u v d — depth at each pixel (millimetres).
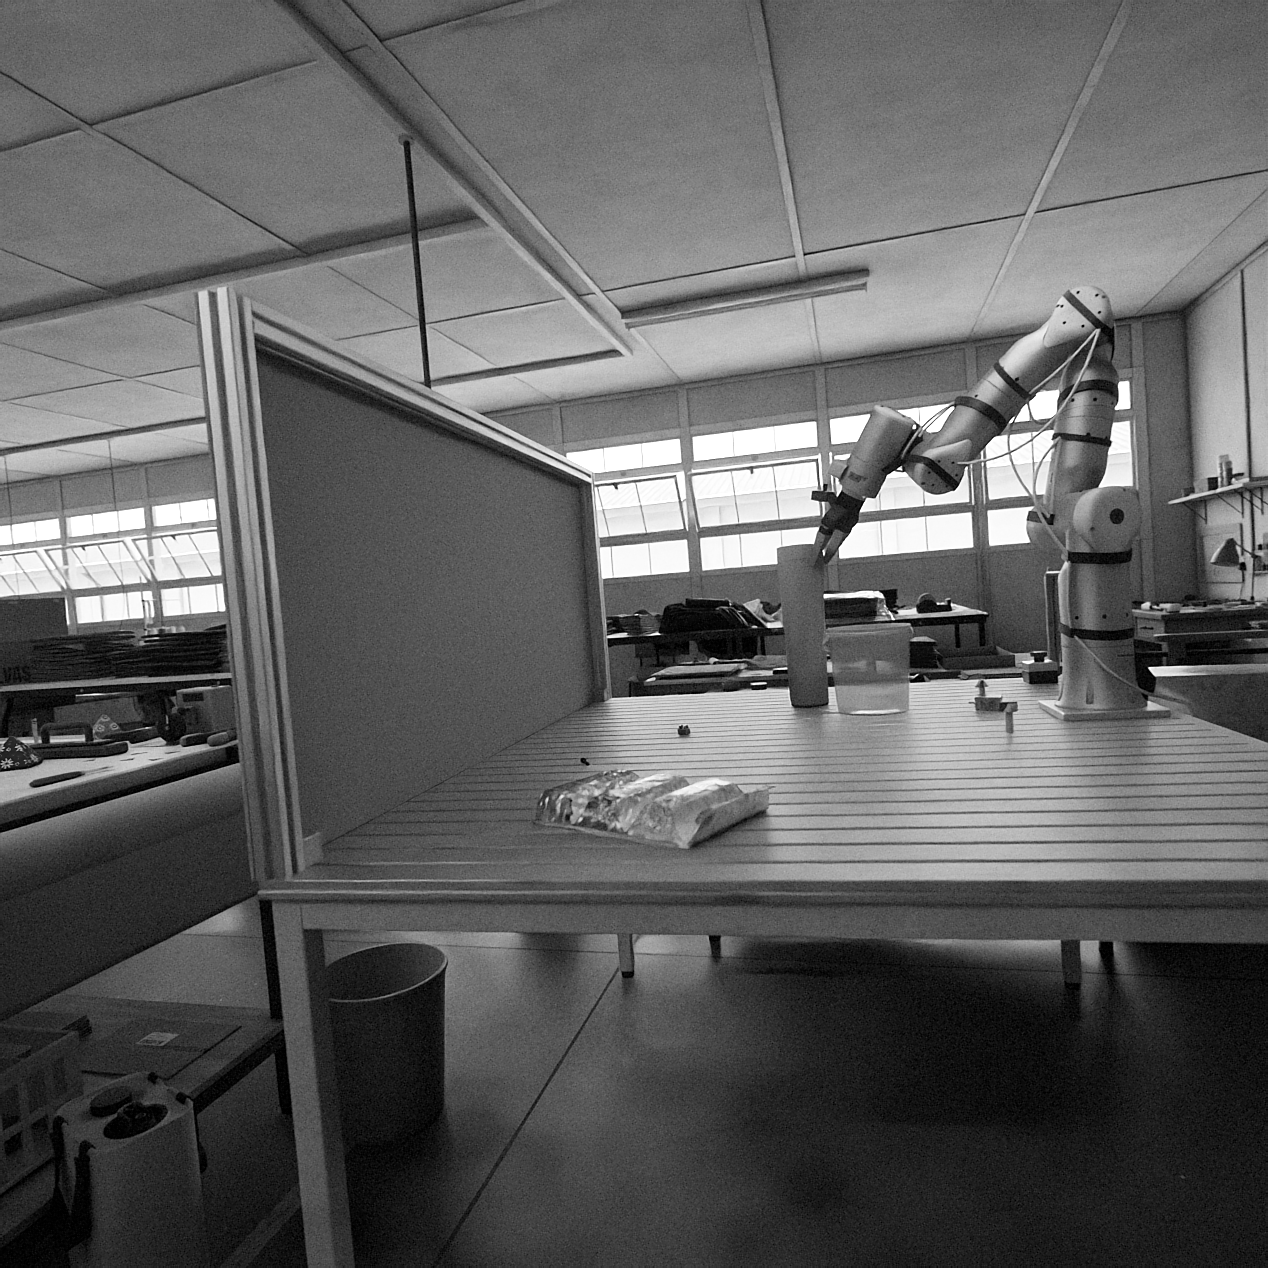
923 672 3111
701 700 2286
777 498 7045
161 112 2933
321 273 4413
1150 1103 1737
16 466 8580
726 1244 1450
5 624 4207
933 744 1452
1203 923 763
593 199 3831
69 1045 1504
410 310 5048
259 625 948
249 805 966
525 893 897
